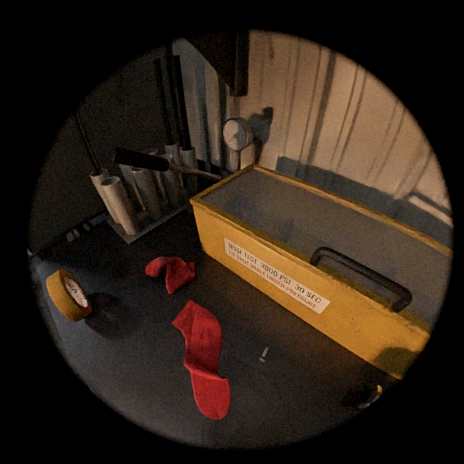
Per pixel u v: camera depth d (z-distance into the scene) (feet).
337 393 0.898
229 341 1.106
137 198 1.817
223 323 1.182
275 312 1.235
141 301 1.269
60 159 1.425
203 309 1.237
